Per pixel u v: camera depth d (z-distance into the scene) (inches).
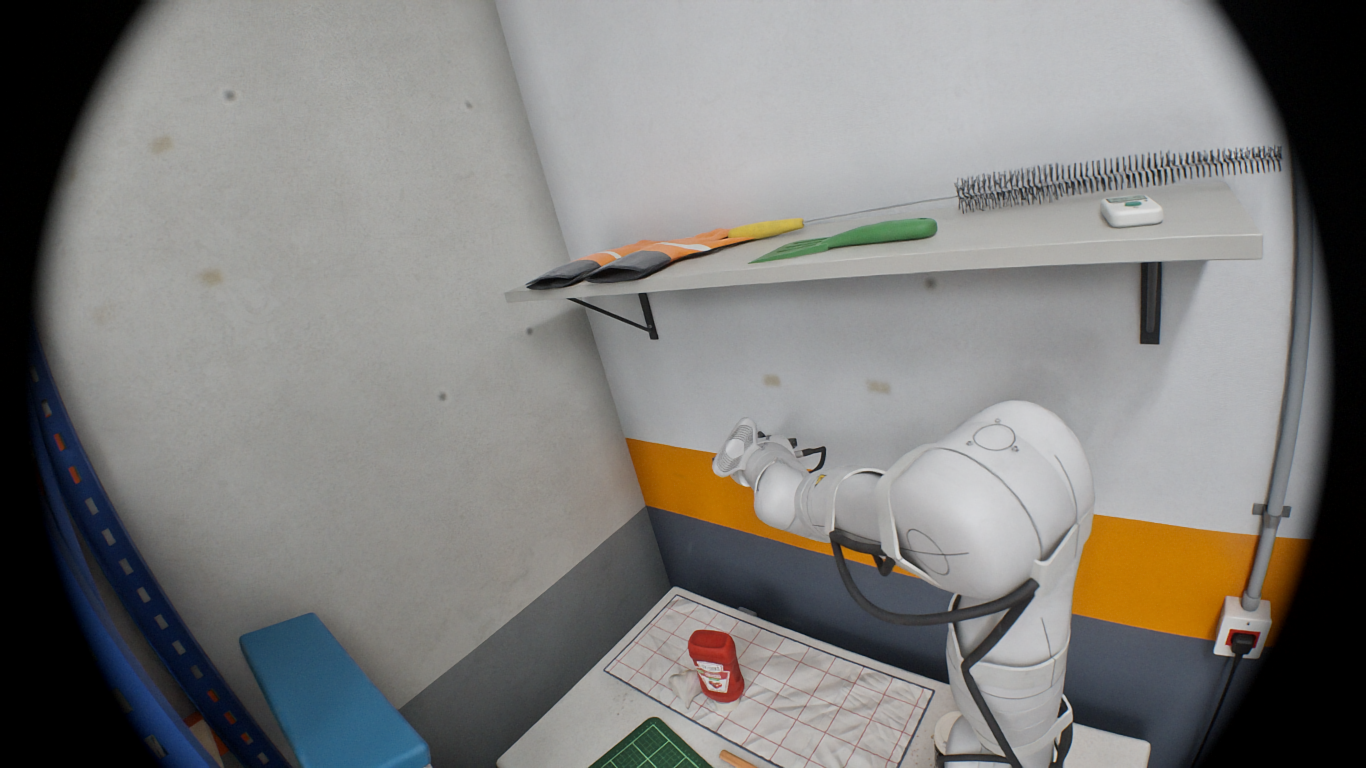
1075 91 23.03
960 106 26.38
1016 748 16.67
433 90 39.71
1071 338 27.37
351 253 36.28
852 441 38.65
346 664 27.77
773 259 26.13
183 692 28.80
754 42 31.52
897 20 26.45
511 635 46.72
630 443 55.46
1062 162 24.57
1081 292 26.25
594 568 53.40
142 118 26.58
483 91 42.71
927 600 40.00
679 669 44.80
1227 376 23.23
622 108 39.41
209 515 30.48
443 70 40.15
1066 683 35.05
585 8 37.75
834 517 18.12
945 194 28.57
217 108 29.61
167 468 28.79
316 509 35.19
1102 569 30.71
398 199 38.42
